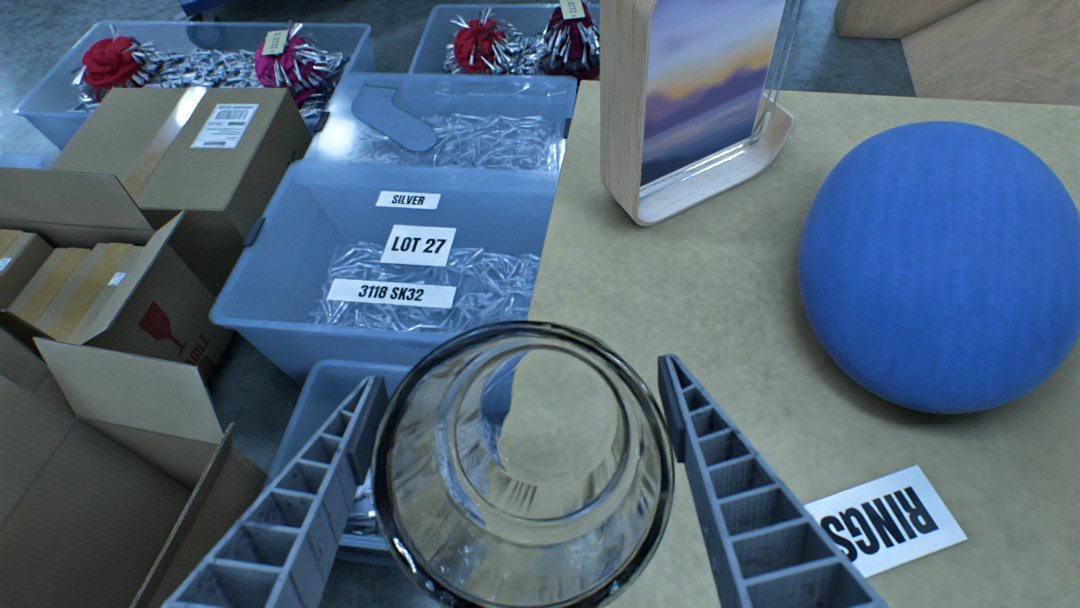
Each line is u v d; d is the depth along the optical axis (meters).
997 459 0.336
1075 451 0.336
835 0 2.141
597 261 0.430
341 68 1.869
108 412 0.901
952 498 0.325
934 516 0.319
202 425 0.868
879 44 1.980
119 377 0.849
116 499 1.017
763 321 0.394
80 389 0.885
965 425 0.348
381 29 2.175
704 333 0.391
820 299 0.359
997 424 0.347
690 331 0.393
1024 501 0.322
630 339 0.391
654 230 0.444
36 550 0.892
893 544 0.312
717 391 0.367
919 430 0.347
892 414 0.354
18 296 1.182
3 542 0.843
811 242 0.378
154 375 0.829
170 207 1.269
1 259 1.185
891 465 0.337
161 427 0.893
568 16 1.634
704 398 0.162
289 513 0.145
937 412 0.327
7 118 1.977
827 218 0.374
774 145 0.459
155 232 1.188
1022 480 0.329
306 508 0.142
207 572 0.125
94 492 0.974
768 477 0.136
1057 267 0.320
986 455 0.337
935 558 0.308
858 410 0.356
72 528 0.945
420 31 2.155
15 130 1.938
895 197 0.352
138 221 1.171
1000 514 0.319
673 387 0.168
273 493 0.143
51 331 1.091
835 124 0.501
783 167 0.475
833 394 0.363
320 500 0.138
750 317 0.397
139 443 0.975
